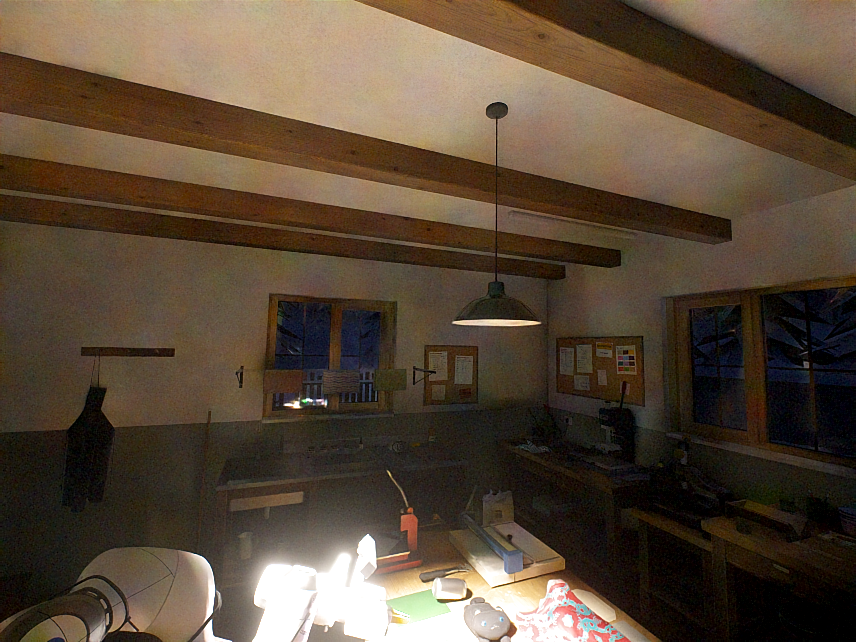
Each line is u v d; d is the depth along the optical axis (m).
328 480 2.855
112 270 2.999
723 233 2.710
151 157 2.007
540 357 4.485
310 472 2.877
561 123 1.637
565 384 4.211
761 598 2.397
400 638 1.248
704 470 2.841
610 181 2.183
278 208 2.490
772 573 1.843
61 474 2.793
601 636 1.265
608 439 3.201
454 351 4.055
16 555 2.671
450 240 2.951
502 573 1.537
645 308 3.363
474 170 1.963
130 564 0.583
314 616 0.811
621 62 1.086
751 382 2.697
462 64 1.309
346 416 3.594
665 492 2.617
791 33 1.157
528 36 1.002
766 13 1.091
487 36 1.005
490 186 1.993
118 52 1.285
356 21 1.145
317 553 2.972
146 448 2.996
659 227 2.485
